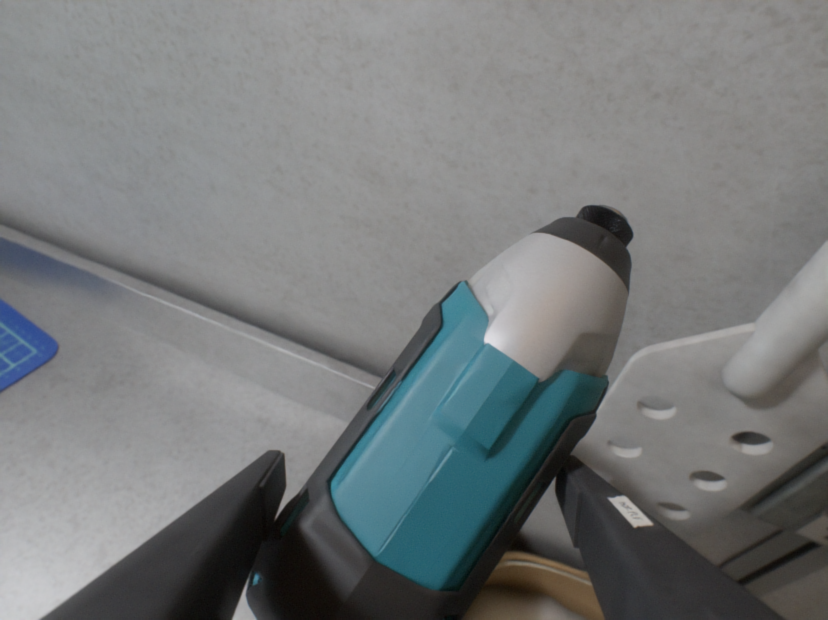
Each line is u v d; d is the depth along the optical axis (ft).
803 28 0.781
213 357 2.029
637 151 0.986
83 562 1.566
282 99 1.222
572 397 0.447
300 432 1.915
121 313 2.086
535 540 2.185
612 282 0.475
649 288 1.171
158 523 1.658
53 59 1.430
